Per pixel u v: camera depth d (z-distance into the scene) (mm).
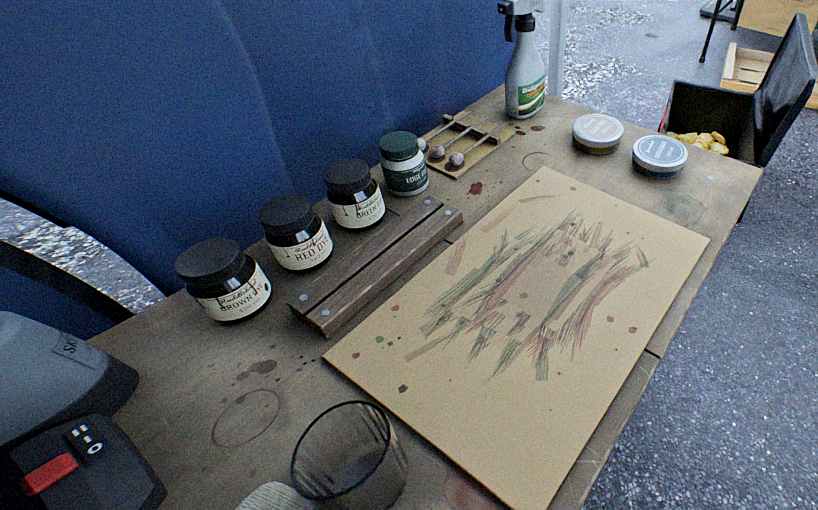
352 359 508
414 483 430
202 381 494
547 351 522
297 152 725
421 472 436
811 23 2150
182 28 533
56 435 434
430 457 445
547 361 514
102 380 458
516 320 549
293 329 538
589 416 472
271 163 692
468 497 423
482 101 904
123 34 501
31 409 427
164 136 558
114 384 467
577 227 661
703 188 740
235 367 504
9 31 465
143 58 518
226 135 616
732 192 735
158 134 553
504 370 505
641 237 651
